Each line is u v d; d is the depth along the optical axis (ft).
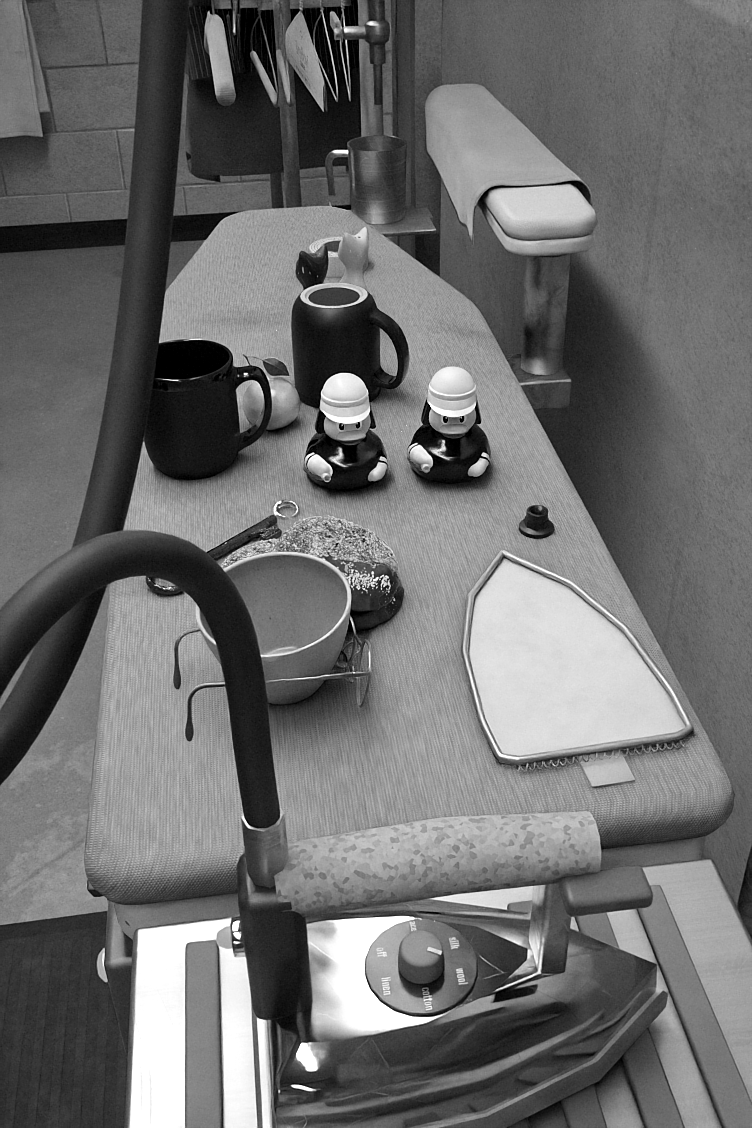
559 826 1.651
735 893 3.994
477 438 3.272
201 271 4.739
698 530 4.021
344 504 3.233
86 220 13.532
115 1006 2.438
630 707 2.510
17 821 6.259
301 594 2.626
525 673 2.610
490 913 1.896
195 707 2.551
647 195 4.209
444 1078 1.701
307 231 5.115
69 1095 4.924
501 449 3.471
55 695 1.234
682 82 3.796
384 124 13.368
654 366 4.302
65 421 10.073
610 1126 1.814
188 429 3.230
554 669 2.619
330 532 2.806
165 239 1.260
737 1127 1.788
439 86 5.319
